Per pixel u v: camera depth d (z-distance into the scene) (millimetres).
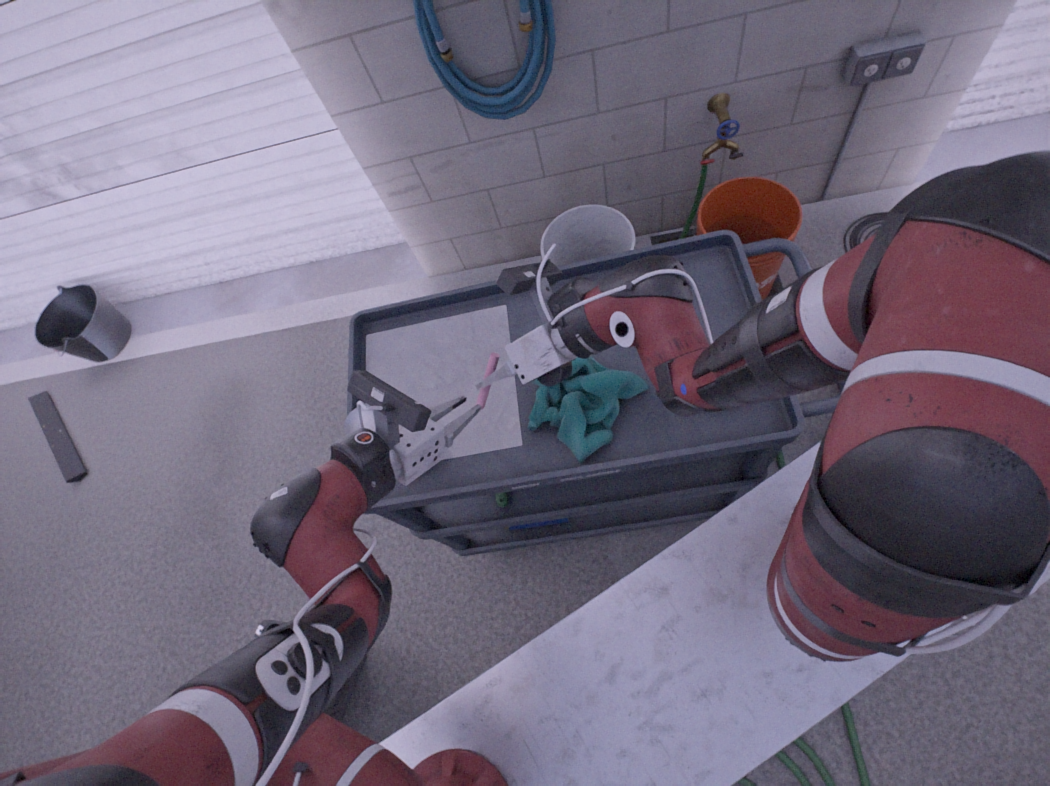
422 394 1156
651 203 2016
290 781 568
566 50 1463
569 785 834
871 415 253
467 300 1226
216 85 1689
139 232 2232
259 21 1529
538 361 794
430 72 1490
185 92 1700
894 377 251
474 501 1374
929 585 251
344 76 1479
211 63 1625
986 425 219
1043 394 219
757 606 879
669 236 2142
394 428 729
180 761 322
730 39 1467
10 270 2363
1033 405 218
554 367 781
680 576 921
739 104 1656
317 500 649
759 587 890
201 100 1746
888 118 1739
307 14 1326
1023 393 221
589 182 1900
